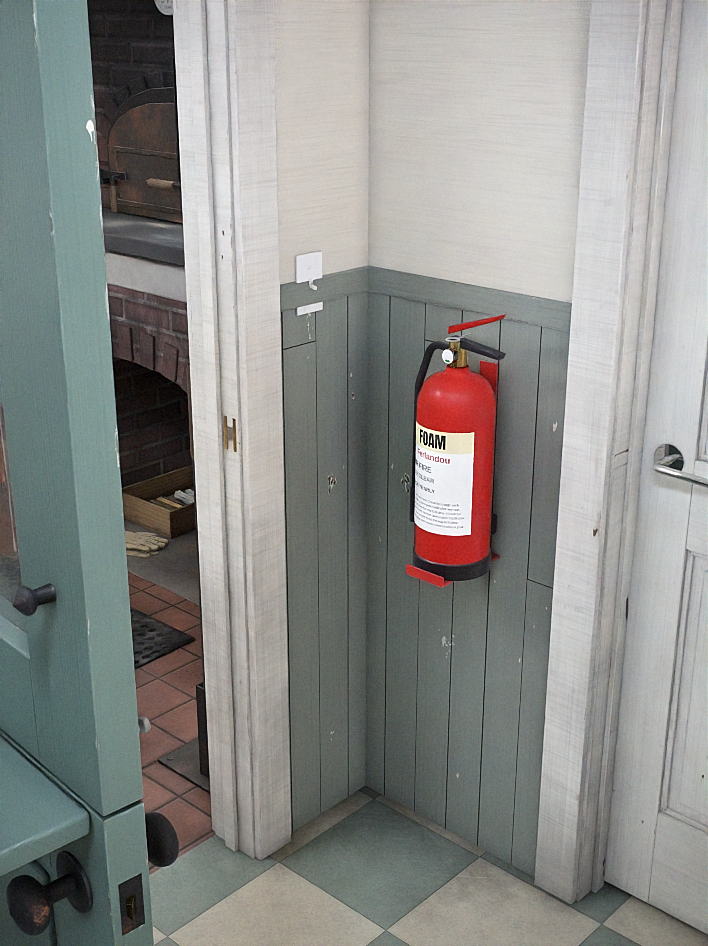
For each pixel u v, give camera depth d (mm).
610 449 2175
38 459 990
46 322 925
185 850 2675
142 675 3368
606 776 2450
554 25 2039
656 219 2062
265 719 2538
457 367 2226
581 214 2075
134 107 3687
